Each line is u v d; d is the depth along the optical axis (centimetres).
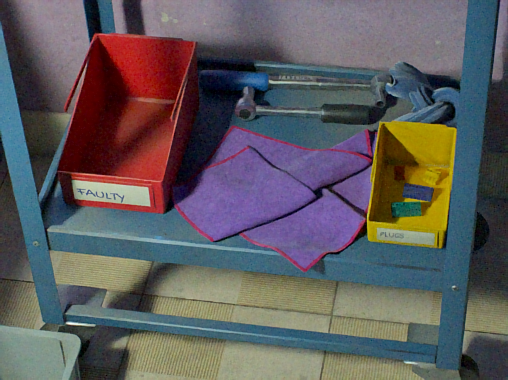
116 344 211.5
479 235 217.5
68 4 219.0
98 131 201.4
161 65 200.8
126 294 218.7
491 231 225.1
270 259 181.8
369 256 181.5
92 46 197.7
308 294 217.1
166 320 196.4
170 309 216.1
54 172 194.0
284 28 214.5
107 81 204.9
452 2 205.2
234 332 194.4
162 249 184.3
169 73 201.6
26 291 220.1
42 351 200.0
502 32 207.4
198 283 219.8
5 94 168.8
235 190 189.7
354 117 198.4
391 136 190.6
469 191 166.0
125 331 213.2
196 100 201.7
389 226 180.1
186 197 190.7
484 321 211.5
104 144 199.3
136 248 185.1
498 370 204.6
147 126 201.7
